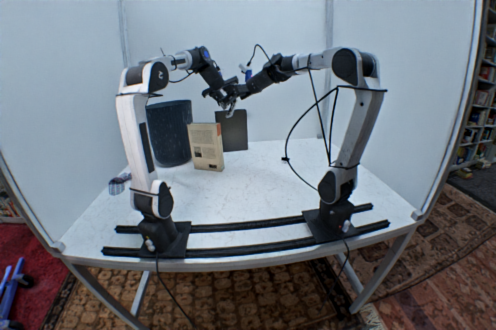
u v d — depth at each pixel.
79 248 0.408
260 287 1.034
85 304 0.794
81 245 0.419
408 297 0.805
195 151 0.829
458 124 0.340
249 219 0.557
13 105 0.298
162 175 0.824
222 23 0.888
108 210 0.580
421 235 1.220
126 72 0.330
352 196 0.627
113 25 0.734
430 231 1.234
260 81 0.554
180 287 1.021
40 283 0.823
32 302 0.684
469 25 0.255
